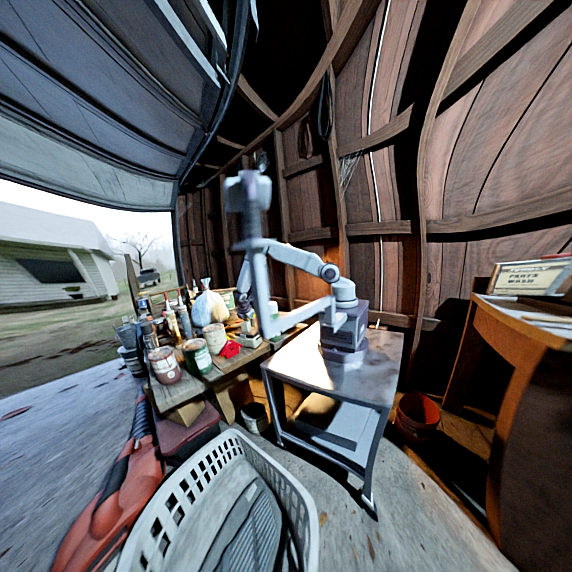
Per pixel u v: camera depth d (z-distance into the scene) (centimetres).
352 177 118.4
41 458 102.1
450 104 77.2
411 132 85.6
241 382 120.3
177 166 166.0
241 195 31.5
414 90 83.3
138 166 157.5
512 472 50.9
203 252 291.7
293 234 166.4
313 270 69.7
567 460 44.7
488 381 90.0
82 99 112.2
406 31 84.4
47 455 102.5
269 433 103.5
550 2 65.8
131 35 89.8
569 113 66.0
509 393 46.7
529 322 43.4
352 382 56.8
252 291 33.1
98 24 88.9
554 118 66.9
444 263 93.1
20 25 98.2
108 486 57.0
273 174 167.6
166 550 62.7
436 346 106.8
